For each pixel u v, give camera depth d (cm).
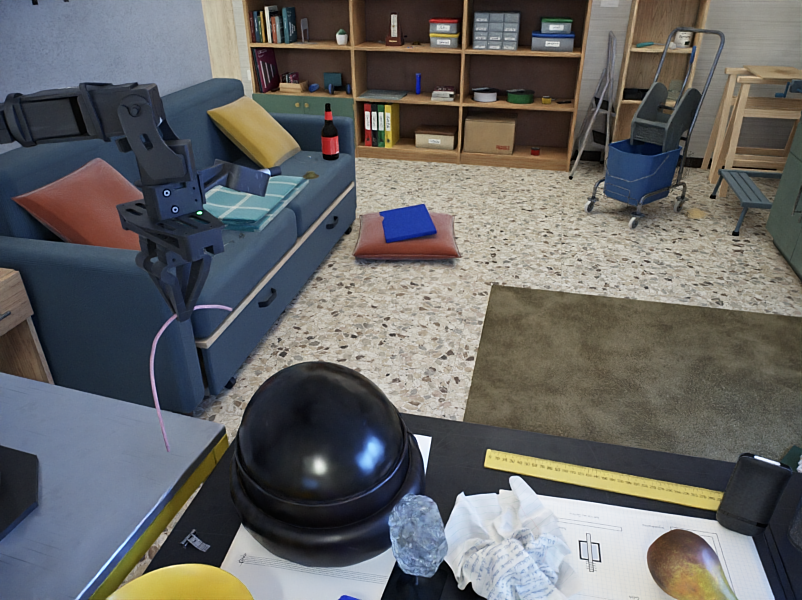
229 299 207.5
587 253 318.3
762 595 65.1
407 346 242.7
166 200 57.1
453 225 336.3
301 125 328.4
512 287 283.1
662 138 341.2
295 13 455.9
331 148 310.9
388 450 68.9
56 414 86.8
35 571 64.8
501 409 207.5
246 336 224.6
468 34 420.6
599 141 417.7
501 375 224.3
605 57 425.3
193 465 78.9
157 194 56.3
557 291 279.8
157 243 58.0
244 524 70.0
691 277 294.8
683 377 222.8
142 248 60.7
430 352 239.1
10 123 51.1
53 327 190.9
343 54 462.6
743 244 328.4
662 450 190.3
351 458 65.9
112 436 82.9
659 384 219.7
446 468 81.2
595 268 303.1
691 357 233.9
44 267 179.5
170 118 261.7
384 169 442.1
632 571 67.6
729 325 254.2
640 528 72.6
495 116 445.7
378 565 68.2
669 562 62.2
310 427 66.9
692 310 265.2
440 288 284.8
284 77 461.9
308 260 279.3
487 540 66.9
